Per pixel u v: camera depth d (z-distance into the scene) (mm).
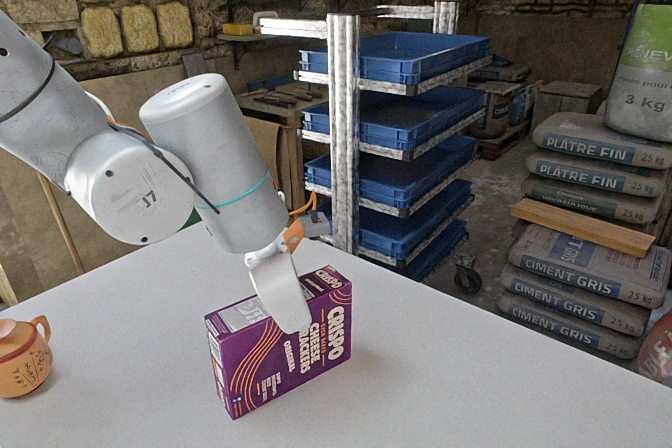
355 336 807
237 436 635
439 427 643
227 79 2346
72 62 1795
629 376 718
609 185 1858
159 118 446
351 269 990
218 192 495
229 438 633
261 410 673
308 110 1483
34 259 1859
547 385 705
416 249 1526
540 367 737
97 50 1824
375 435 633
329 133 1449
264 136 2168
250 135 509
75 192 471
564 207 2069
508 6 4246
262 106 2207
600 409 665
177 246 1085
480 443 620
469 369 736
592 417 654
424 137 1378
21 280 1844
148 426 652
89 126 505
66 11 1729
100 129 516
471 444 619
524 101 3838
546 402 678
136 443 628
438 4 1673
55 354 779
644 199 1861
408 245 1484
